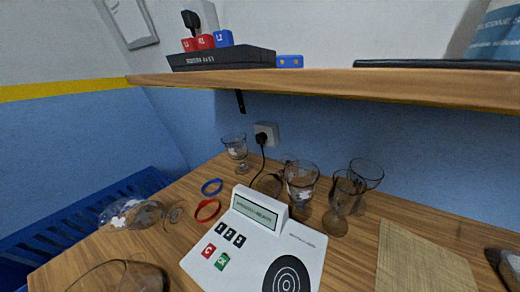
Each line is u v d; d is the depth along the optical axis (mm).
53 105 527
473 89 73
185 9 298
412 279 223
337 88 106
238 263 226
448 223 308
